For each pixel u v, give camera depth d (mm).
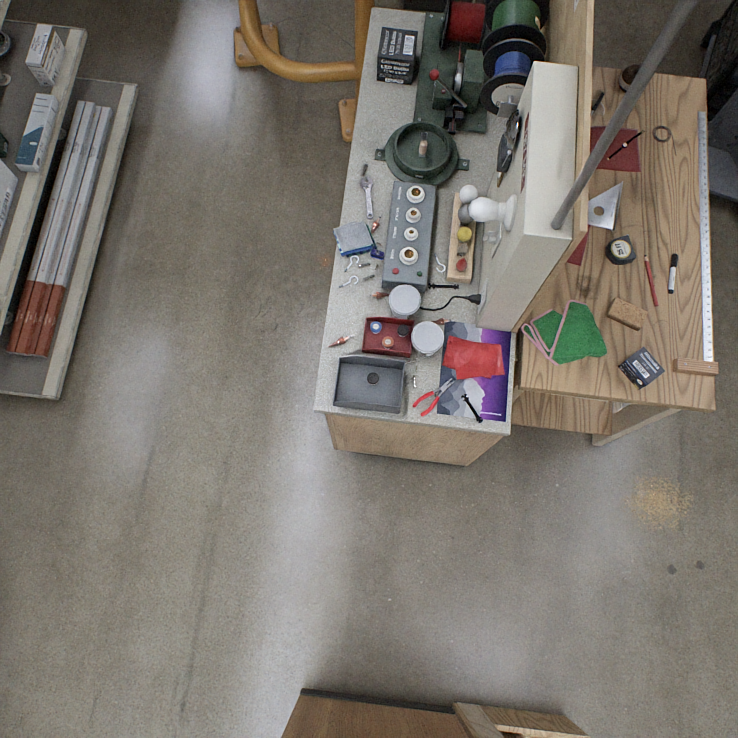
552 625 2631
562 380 1978
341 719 2084
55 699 2521
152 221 3090
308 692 2383
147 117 3247
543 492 2777
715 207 3171
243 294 2998
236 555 2681
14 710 2508
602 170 2182
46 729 2492
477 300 1925
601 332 2024
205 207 3116
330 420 2121
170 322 2953
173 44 3370
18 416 2821
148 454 2788
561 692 2564
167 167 3172
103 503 2728
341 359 1947
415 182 2109
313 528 2717
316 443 2815
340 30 3416
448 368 1981
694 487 2795
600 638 2621
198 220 3097
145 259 3036
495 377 1976
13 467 2761
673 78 2290
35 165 2557
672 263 2077
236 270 3030
